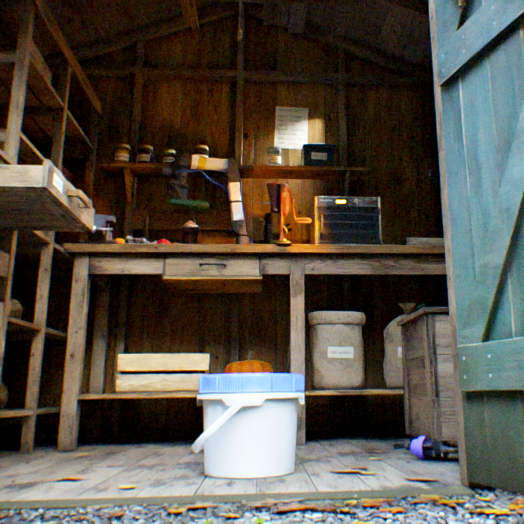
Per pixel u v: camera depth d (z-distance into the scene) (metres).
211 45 3.922
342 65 3.896
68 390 2.776
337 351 3.029
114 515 1.235
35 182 1.794
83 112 3.732
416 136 3.882
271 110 3.842
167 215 3.535
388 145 3.850
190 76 3.810
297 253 3.015
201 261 2.983
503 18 1.424
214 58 3.900
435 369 2.368
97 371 3.229
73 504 1.377
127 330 3.426
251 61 3.917
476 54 1.529
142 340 3.420
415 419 2.626
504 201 1.370
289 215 3.677
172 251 2.940
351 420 3.346
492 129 1.466
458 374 1.594
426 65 3.912
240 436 1.762
